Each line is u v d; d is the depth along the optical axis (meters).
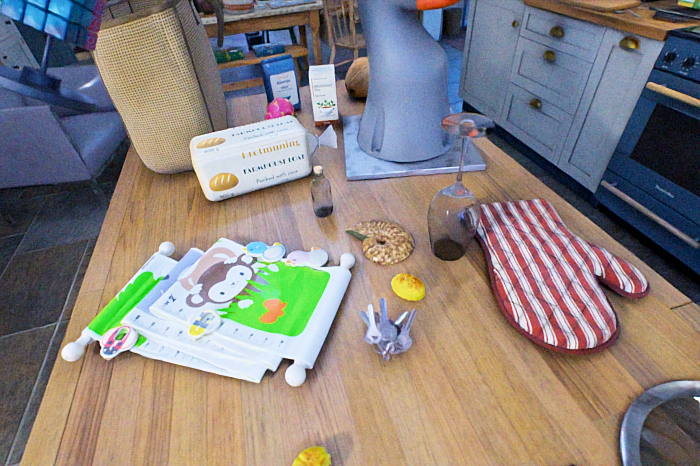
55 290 1.886
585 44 1.840
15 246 2.175
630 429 0.398
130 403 0.467
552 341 0.472
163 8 0.668
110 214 0.777
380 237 0.648
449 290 0.567
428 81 0.746
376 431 0.423
